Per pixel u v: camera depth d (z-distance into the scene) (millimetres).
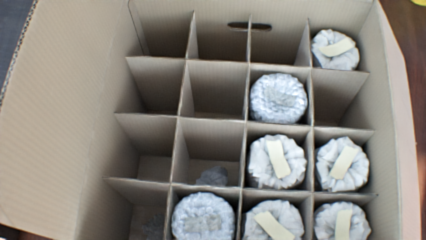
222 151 795
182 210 602
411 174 630
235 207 751
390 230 521
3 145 338
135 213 819
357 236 580
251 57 885
